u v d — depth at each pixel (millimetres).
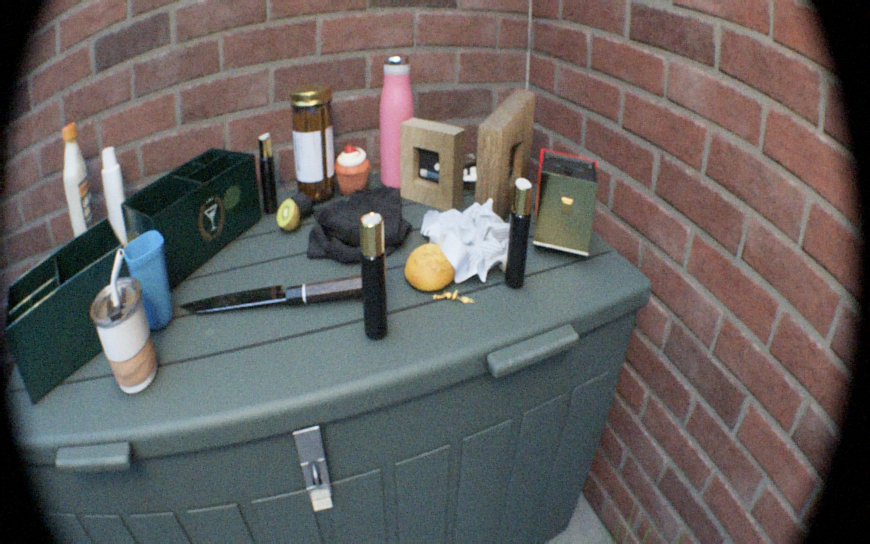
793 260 411
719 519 554
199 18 688
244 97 797
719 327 578
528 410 613
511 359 499
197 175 686
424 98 963
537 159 1066
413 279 590
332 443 486
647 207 724
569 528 928
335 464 501
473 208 734
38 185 604
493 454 617
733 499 525
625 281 622
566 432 687
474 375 519
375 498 551
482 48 971
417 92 952
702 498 608
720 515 553
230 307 537
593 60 797
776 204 436
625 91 729
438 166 791
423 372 484
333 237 687
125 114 682
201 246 626
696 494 625
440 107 987
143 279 455
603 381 676
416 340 516
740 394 528
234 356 476
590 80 820
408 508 589
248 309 550
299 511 505
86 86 606
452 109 1001
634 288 610
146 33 642
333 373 467
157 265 471
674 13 563
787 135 393
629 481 828
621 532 851
